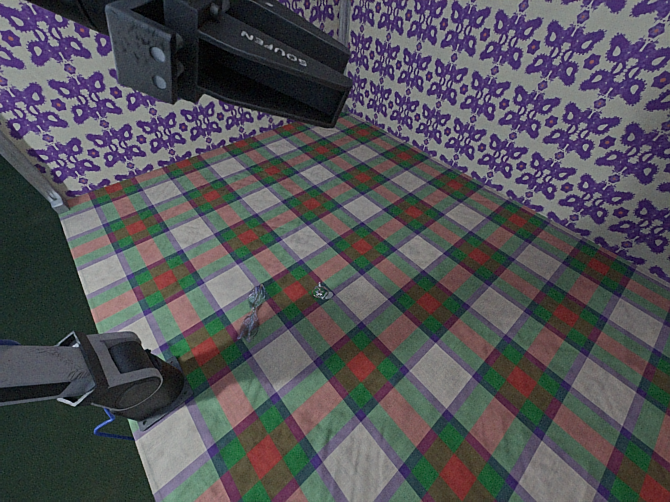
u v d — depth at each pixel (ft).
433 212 2.637
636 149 1.969
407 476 1.373
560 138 2.268
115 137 2.526
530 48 2.135
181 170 2.930
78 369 1.019
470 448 1.455
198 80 0.407
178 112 2.734
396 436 1.478
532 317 1.959
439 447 1.453
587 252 2.374
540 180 2.531
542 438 1.494
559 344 1.838
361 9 3.042
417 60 2.848
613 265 2.291
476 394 1.624
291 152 3.226
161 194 2.672
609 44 1.826
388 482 1.356
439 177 3.006
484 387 1.650
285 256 2.235
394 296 2.031
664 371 1.747
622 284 2.170
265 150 3.234
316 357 1.730
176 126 2.800
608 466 1.426
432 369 1.707
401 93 3.177
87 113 2.299
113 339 1.249
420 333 1.854
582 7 1.836
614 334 1.897
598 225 2.364
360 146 3.363
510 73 2.308
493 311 1.979
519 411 1.574
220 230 2.395
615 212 2.233
